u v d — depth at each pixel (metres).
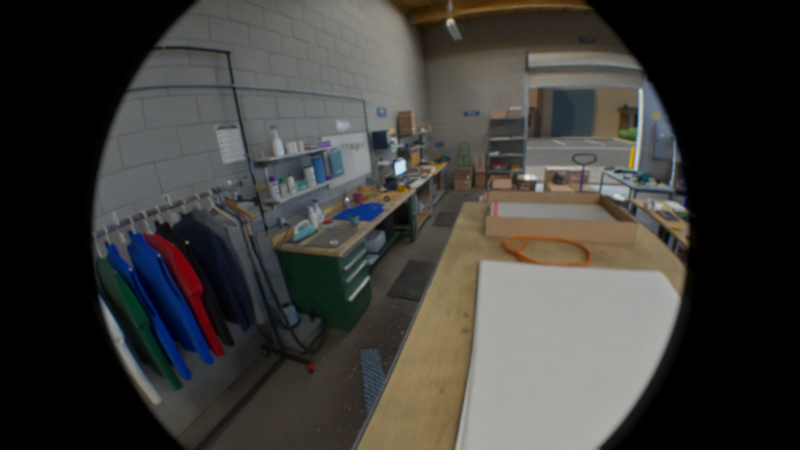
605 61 5.184
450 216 5.438
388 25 4.610
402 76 5.441
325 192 3.189
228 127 1.933
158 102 1.422
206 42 1.651
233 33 1.846
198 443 1.509
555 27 5.607
